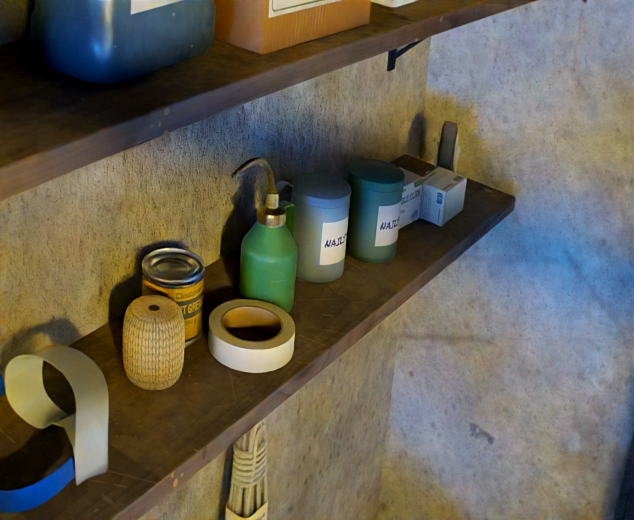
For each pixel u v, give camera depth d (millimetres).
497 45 1778
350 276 1406
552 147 1760
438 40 1847
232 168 1385
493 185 1850
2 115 784
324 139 1592
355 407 1953
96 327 1205
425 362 2033
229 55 999
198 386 1125
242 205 1430
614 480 1832
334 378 1837
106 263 1194
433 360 2020
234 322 1237
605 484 1845
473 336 1951
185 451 1019
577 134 1725
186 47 943
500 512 2006
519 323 1883
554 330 1841
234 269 1382
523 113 1779
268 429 1660
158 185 1248
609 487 1841
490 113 1819
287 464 1753
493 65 1793
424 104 1897
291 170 1526
